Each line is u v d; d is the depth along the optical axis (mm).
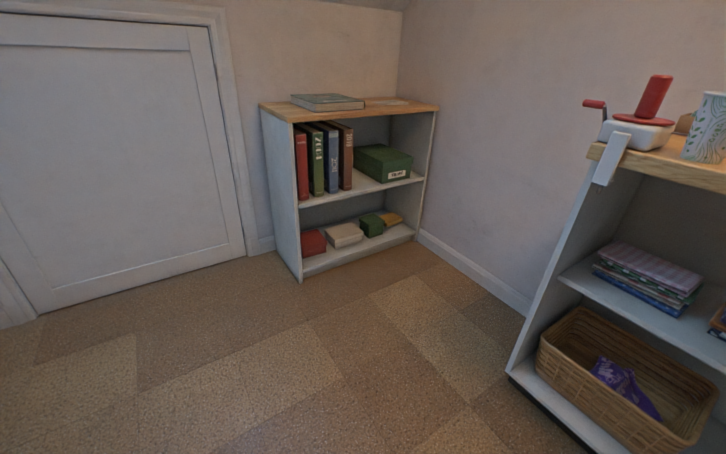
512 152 1272
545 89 1111
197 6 1123
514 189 1303
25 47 959
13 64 960
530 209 1265
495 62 1242
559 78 1066
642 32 868
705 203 824
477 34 1278
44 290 1250
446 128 1530
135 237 1359
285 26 1322
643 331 1012
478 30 1271
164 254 1459
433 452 904
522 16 1118
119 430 919
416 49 1571
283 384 1066
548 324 1033
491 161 1363
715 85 780
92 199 1216
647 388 953
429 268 1673
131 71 1119
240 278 1537
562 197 1150
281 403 1009
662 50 843
